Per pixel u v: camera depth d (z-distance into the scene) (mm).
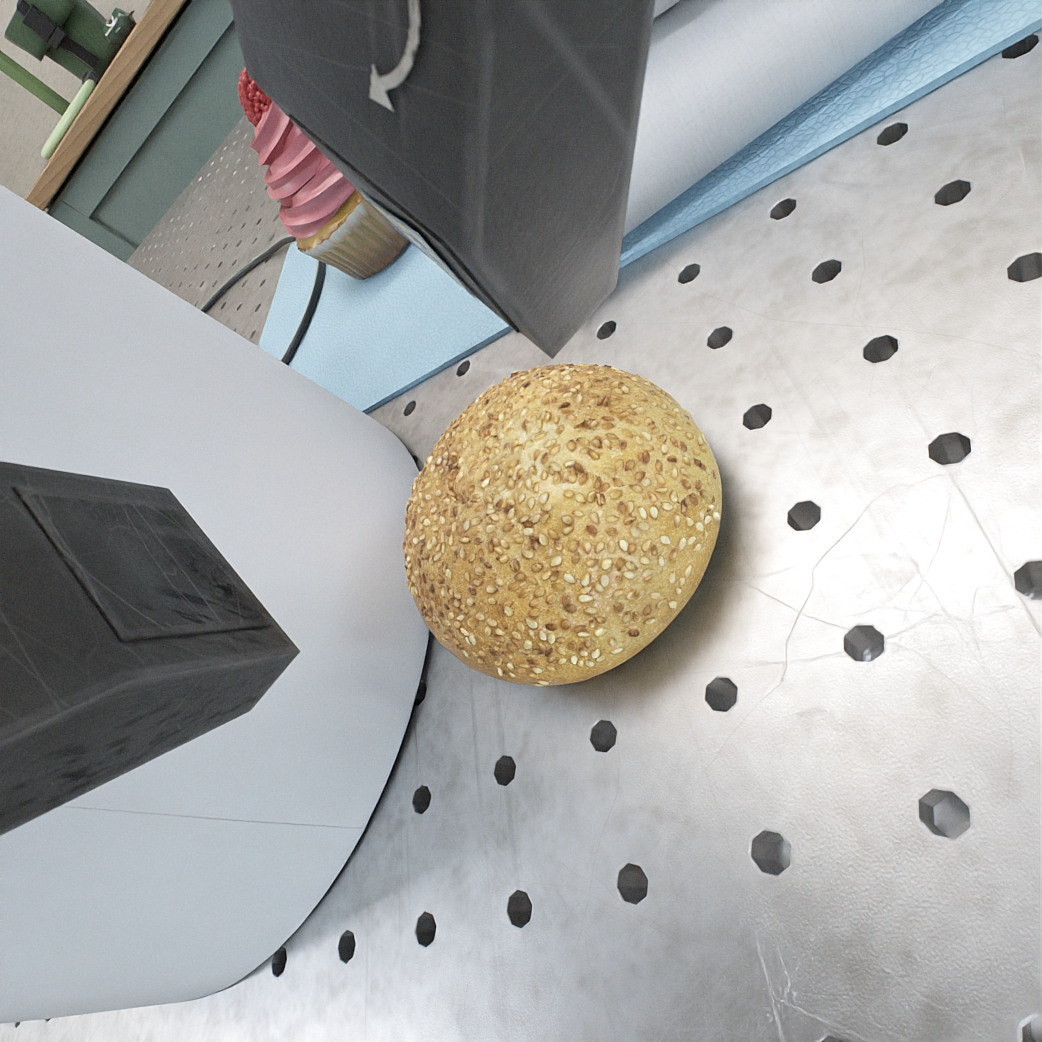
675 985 100
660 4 146
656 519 111
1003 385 106
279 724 134
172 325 146
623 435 115
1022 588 101
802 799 100
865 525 111
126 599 52
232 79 829
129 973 135
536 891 121
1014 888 81
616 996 105
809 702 105
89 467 113
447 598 125
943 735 92
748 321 146
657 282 170
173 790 121
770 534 121
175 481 124
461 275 52
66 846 111
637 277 176
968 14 139
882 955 86
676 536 112
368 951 140
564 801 125
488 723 145
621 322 173
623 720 125
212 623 58
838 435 121
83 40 982
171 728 56
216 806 128
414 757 155
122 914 124
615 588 111
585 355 177
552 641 114
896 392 117
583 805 123
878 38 142
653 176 159
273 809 136
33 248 125
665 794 114
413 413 221
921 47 144
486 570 117
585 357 176
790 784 102
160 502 68
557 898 118
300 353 305
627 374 132
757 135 158
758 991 93
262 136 244
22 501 53
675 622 126
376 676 152
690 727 116
